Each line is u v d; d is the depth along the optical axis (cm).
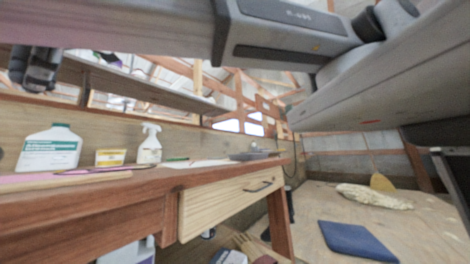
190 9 13.8
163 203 22.4
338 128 29.5
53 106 48.7
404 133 28.1
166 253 58.6
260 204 137.9
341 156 268.2
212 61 20.2
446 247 85.2
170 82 508.2
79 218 15.4
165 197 22.8
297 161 269.2
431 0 25.7
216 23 14.5
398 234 99.6
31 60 16.4
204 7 14.4
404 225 110.7
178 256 56.7
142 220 19.8
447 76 9.6
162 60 97.3
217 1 13.9
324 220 115.9
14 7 11.1
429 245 87.4
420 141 25.8
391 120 22.8
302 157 275.8
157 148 63.7
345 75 17.2
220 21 14.1
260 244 64.0
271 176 50.7
